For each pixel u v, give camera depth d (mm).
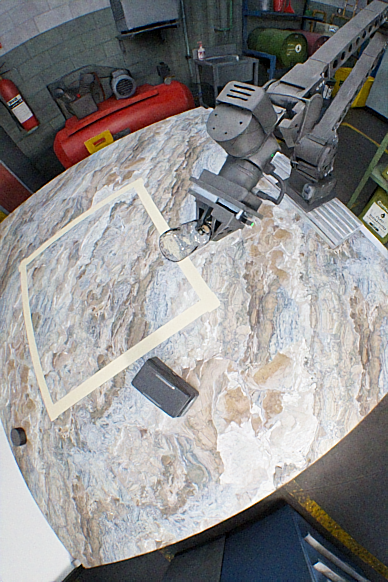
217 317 462
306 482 896
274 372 425
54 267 483
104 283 475
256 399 402
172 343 435
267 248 533
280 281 501
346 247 549
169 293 476
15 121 774
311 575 325
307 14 1195
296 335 456
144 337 435
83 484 282
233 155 226
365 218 1341
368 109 2486
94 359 404
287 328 461
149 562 585
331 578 348
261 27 1299
